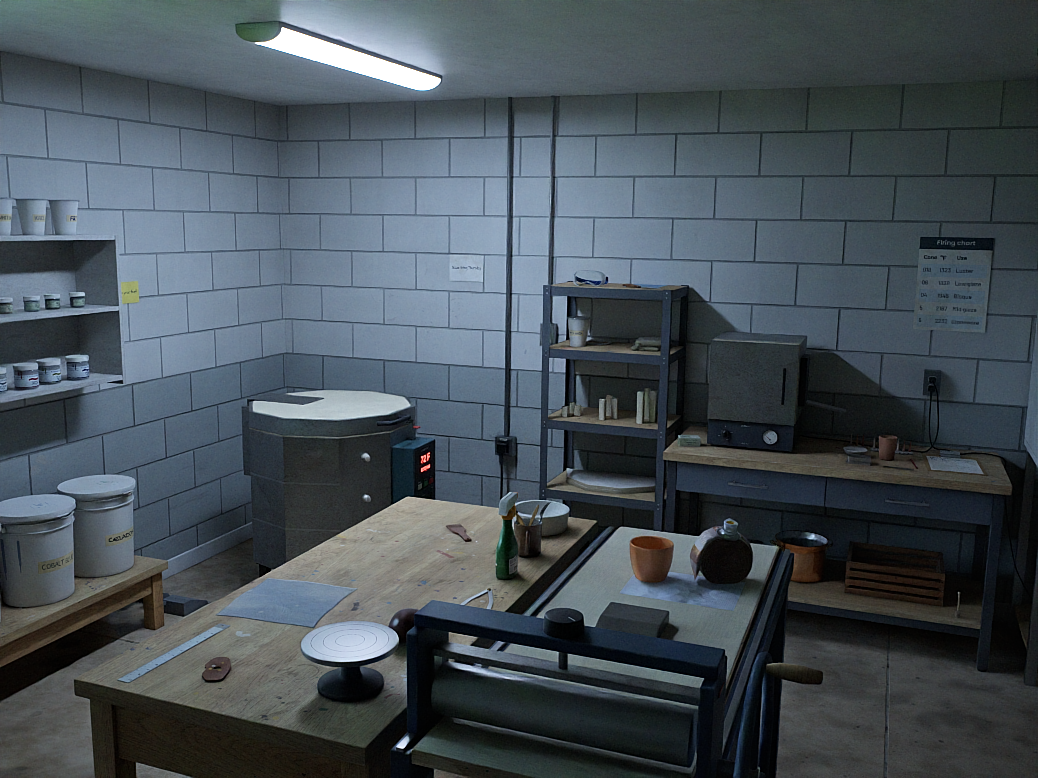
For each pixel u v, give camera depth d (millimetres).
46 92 3988
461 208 5162
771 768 2972
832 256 4521
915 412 4493
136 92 4453
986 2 2730
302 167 5475
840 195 4467
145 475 4692
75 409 4256
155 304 4669
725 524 2581
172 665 2092
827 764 3274
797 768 3247
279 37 3168
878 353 4516
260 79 4450
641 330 4906
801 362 4314
